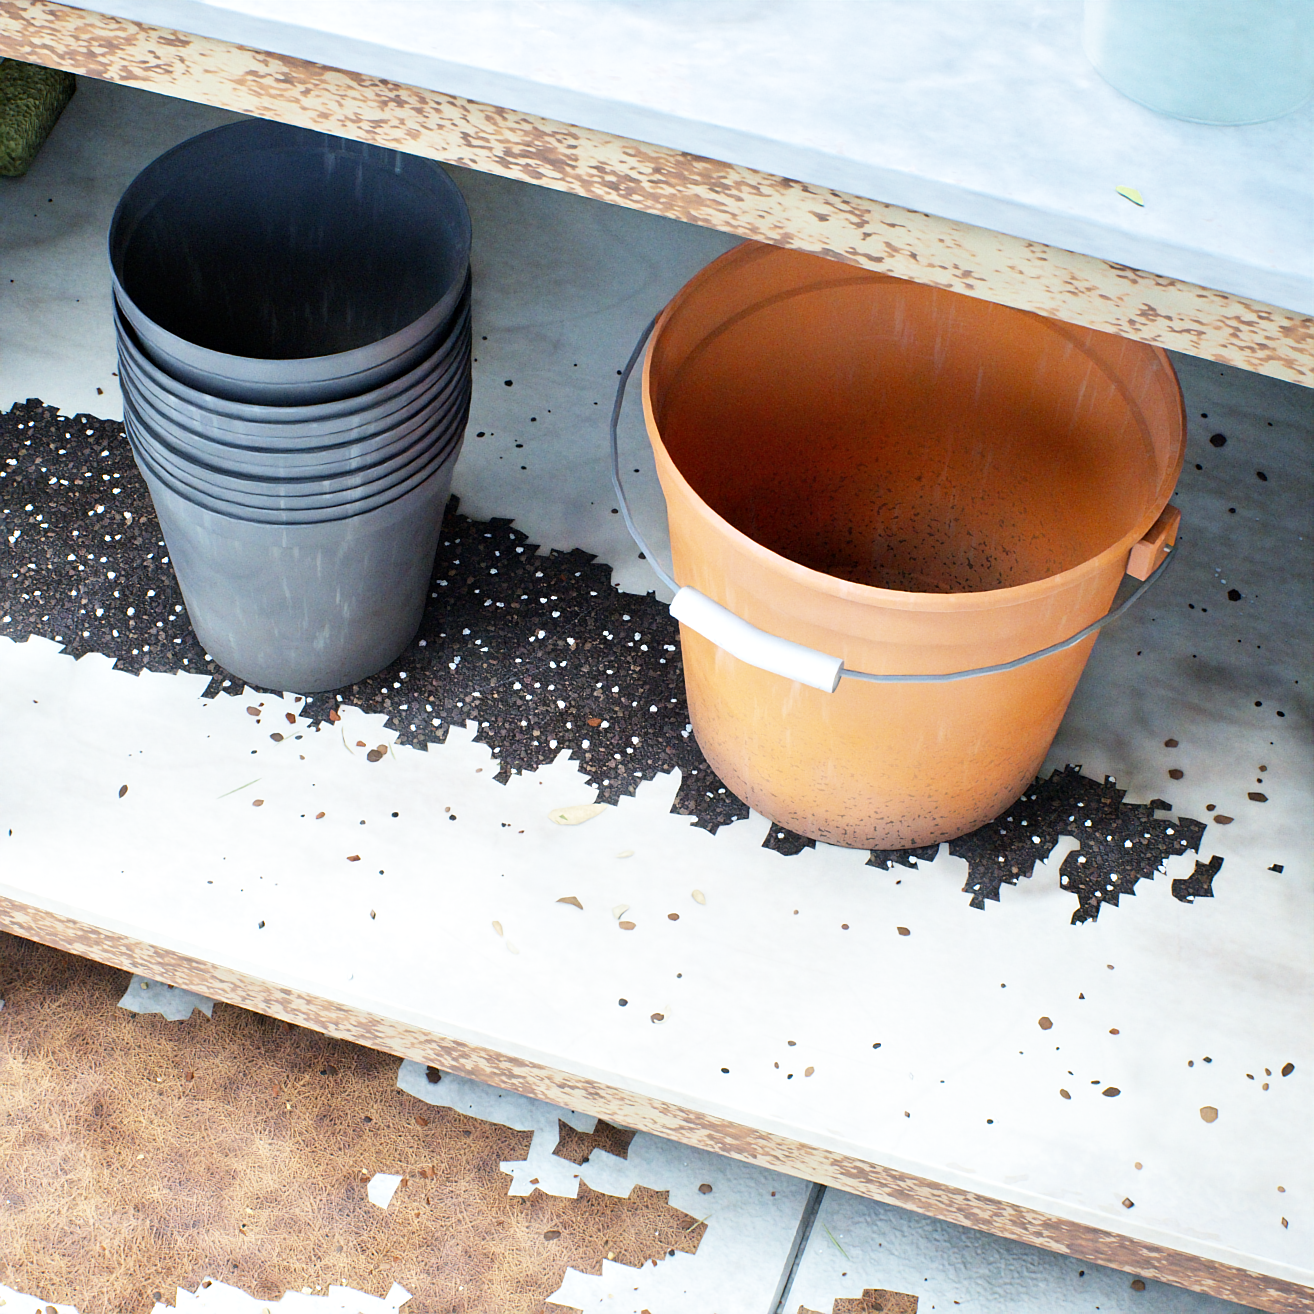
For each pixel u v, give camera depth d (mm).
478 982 1739
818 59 1217
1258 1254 1648
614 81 1204
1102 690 1887
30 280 2069
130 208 1702
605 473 1980
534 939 1758
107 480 1956
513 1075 1741
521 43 1216
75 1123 1897
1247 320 1185
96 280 2071
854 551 1927
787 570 1598
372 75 1227
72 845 1784
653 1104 1718
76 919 1769
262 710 1851
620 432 2002
